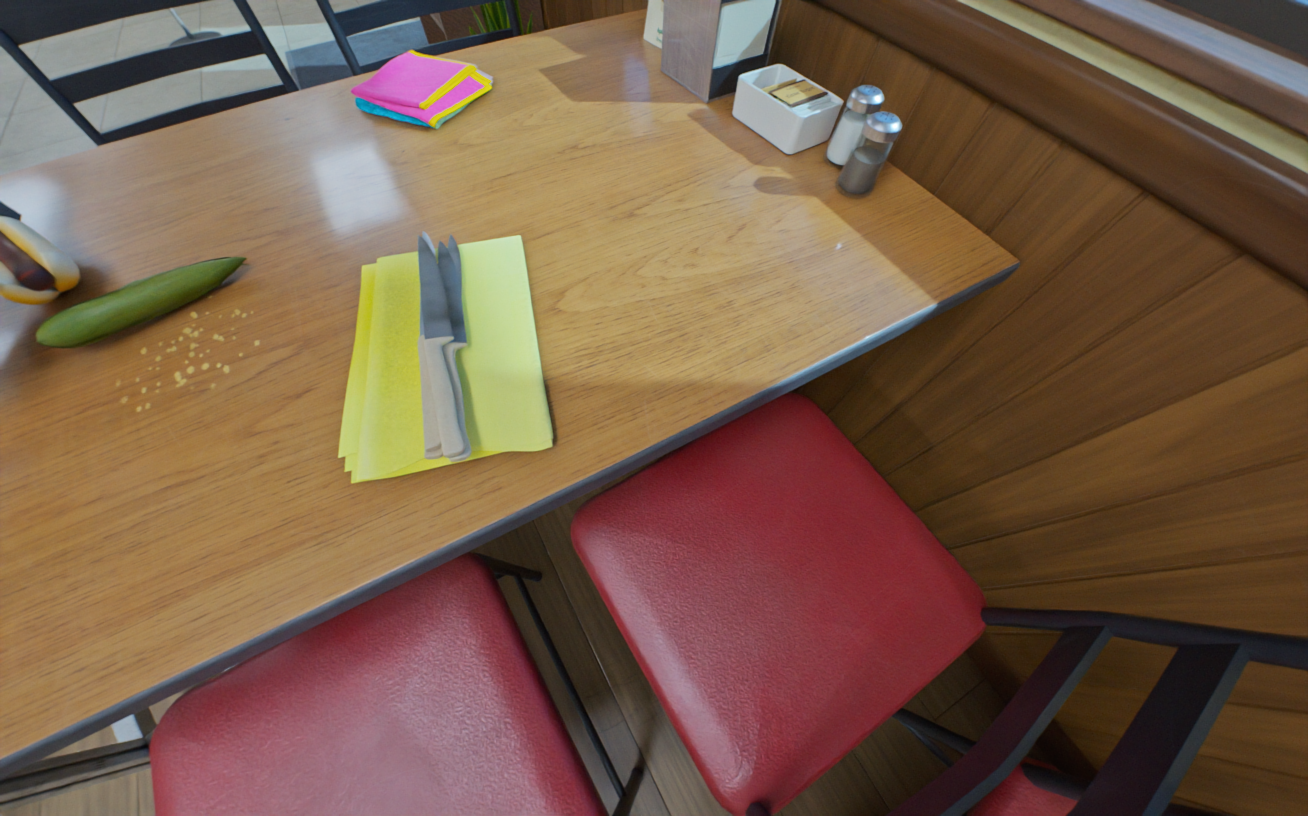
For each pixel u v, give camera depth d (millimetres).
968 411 659
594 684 877
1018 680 795
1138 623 352
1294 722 441
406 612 513
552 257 443
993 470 663
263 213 480
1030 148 447
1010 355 565
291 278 430
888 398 801
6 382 370
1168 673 310
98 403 360
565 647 910
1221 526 435
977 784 322
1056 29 390
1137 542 516
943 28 455
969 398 648
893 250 451
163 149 547
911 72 517
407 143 544
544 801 428
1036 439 581
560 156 527
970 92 473
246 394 365
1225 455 410
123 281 430
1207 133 328
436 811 420
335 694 469
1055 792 408
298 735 449
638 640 506
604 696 867
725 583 529
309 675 478
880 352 771
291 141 550
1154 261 399
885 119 422
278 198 493
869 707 470
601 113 576
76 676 261
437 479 329
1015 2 407
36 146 1841
